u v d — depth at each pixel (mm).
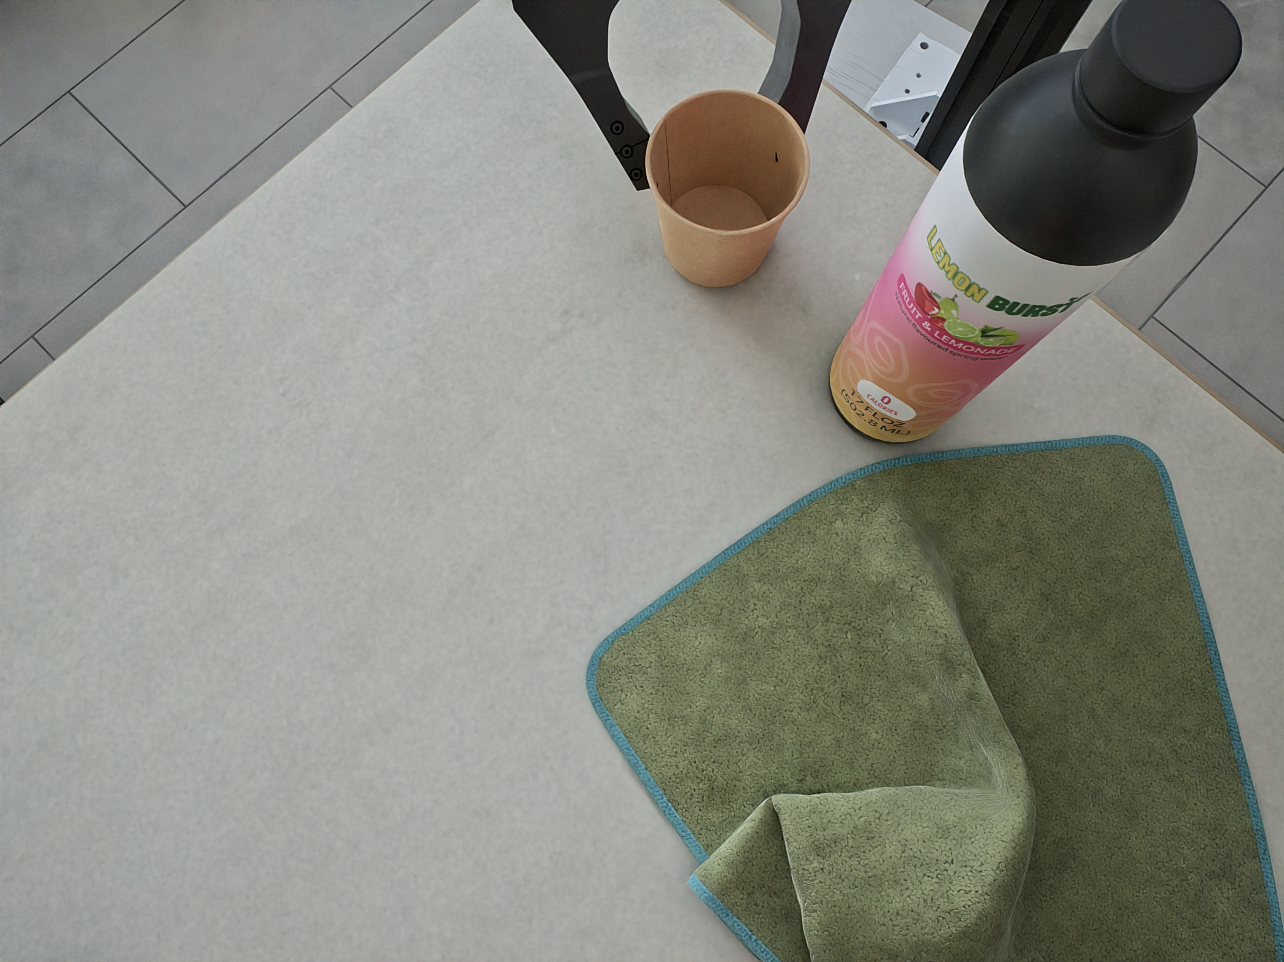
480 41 417
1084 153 191
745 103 344
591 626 354
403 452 371
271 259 392
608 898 331
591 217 396
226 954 328
